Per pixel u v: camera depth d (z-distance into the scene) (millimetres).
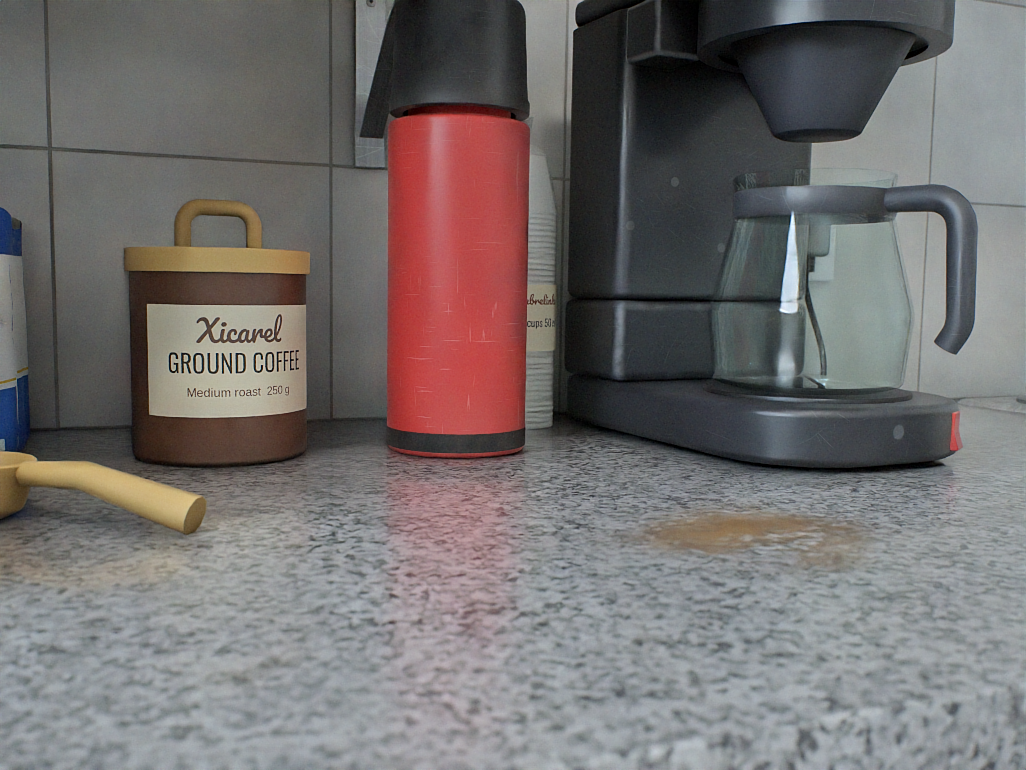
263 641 310
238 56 763
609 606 349
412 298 638
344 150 799
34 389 734
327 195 797
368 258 814
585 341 779
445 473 592
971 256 608
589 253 770
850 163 979
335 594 358
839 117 645
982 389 1070
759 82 661
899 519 491
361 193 807
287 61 776
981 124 1034
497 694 273
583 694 273
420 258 632
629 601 355
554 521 475
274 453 614
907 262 1017
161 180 751
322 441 705
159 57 743
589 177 766
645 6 693
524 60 648
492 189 629
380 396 829
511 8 631
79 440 692
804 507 514
